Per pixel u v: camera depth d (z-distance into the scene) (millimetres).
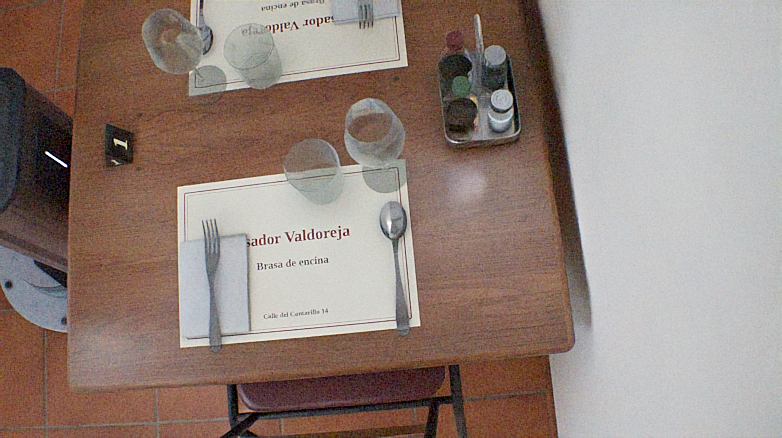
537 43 1348
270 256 1158
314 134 1202
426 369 1364
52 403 1903
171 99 1246
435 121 1187
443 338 1101
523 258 1119
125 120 1246
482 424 1785
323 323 1123
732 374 520
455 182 1159
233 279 1146
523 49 1204
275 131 1211
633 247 800
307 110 1214
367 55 1227
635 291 810
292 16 1261
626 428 917
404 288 1124
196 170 1208
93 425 1877
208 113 1232
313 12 1258
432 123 1187
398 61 1219
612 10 760
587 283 1116
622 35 734
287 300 1138
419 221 1149
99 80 1272
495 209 1142
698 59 523
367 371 1110
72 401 1899
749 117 444
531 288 1106
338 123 1203
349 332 1116
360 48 1232
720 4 464
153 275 1170
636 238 782
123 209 1204
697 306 593
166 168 1214
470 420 1791
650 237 724
